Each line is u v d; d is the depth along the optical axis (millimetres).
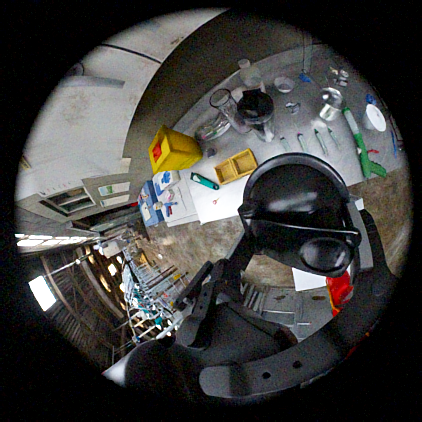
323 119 150
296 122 219
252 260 1511
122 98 74
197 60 119
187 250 2584
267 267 1376
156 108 283
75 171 121
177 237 2696
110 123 105
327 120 141
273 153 312
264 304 1107
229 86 260
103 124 94
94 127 82
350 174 150
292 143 259
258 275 1510
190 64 130
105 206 963
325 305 491
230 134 379
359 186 409
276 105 231
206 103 346
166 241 3298
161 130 311
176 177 680
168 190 773
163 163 365
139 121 304
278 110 236
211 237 1904
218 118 355
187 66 136
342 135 125
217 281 57
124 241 8687
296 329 458
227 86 259
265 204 59
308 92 129
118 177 630
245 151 327
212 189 513
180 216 828
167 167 422
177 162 420
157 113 314
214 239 1873
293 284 1139
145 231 4697
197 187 568
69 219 505
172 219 925
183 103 317
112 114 90
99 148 138
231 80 226
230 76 205
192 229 2177
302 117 197
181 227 2419
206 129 419
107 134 124
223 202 497
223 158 433
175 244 2915
